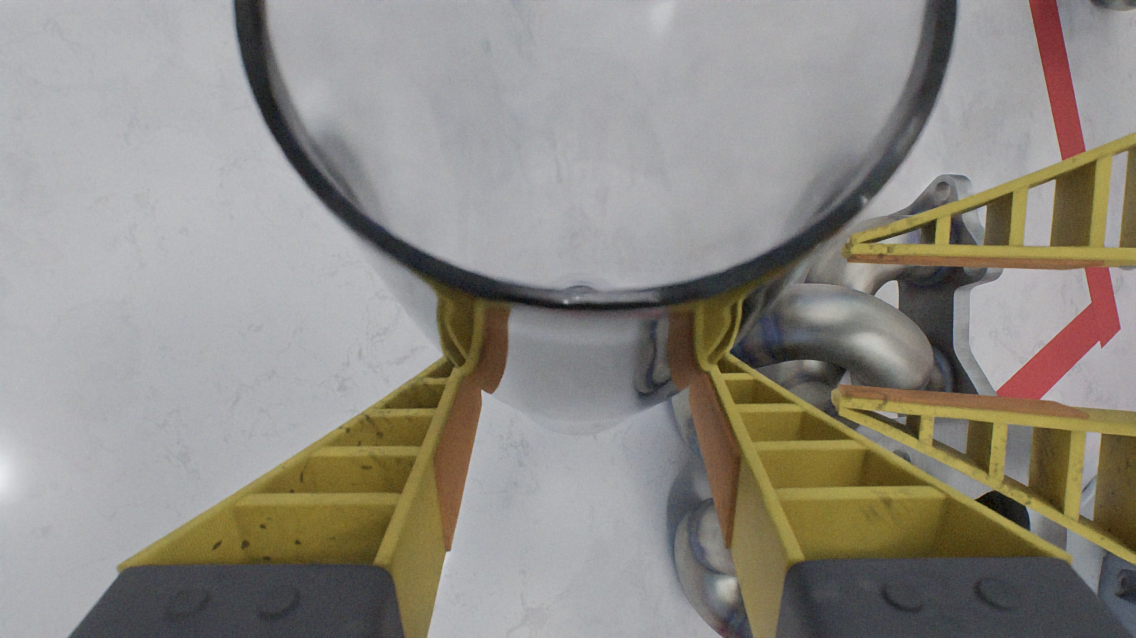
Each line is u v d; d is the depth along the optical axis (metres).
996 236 0.139
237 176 0.265
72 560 0.246
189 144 0.257
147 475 0.256
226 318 0.266
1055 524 0.251
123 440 0.251
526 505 0.335
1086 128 0.576
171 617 0.076
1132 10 0.603
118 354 0.249
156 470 0.257
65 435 0.243
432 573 0.105
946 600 0.076
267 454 0.276
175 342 0.258
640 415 0.365
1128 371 0.636
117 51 0.244
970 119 0.495
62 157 0.238
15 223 0.233
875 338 0.317
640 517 0.369
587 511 0.352
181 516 0.262
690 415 0.340
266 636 0.074
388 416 0.119
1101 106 0.586
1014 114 0.522
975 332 0.512
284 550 0.099
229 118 0.263
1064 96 0.555
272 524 0.097
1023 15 0.521
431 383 0.131
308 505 0.096
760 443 0.108
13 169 0.232
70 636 0.075
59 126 0.237
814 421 0.116
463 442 0.129
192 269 0.259
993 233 0.141
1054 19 0.542
